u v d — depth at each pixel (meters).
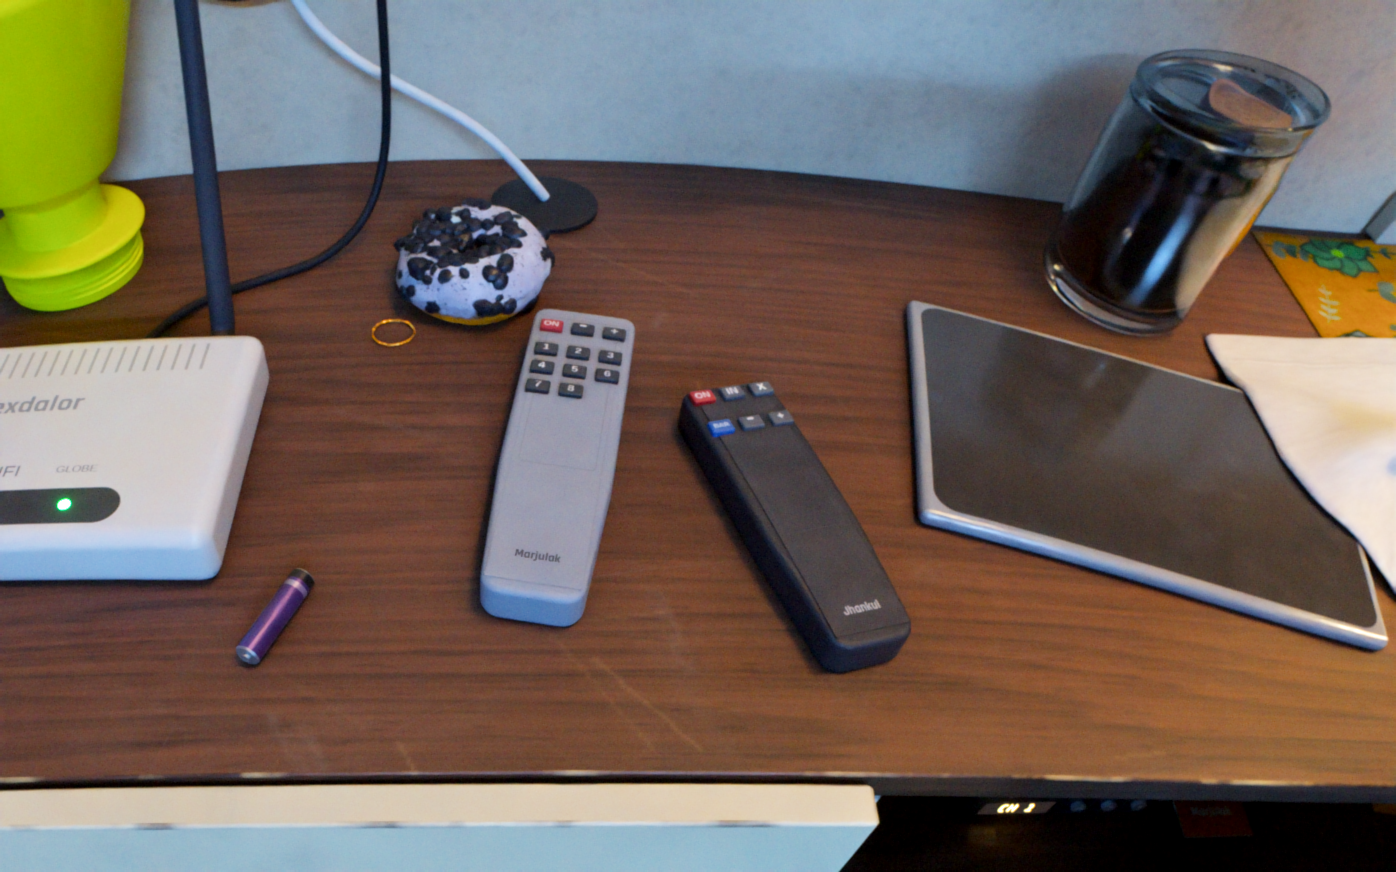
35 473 0.396
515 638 0.391
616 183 0.522
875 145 0.510
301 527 0.417
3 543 0.386
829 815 0.360
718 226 0.503
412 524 0.416
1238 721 0.371
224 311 0.432
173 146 0.525
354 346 0.464
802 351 0.459
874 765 0.366
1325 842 0.537
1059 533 0.400
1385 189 0.496
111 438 0.402
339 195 0.522
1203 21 0.427
